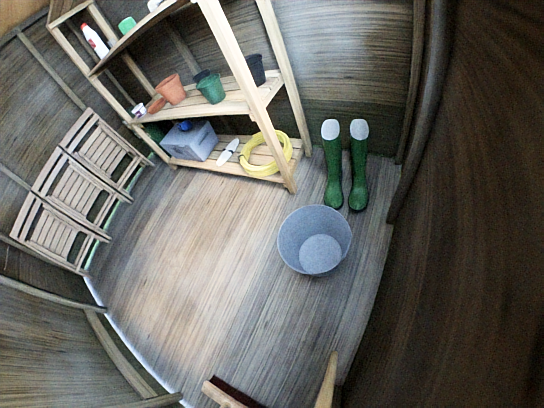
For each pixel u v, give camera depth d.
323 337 0.784
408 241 0.504
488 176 0.152
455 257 0.195
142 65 1.129
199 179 1.517
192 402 0.726
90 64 1.089
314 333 0.804
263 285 0.982
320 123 1.140
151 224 1.443
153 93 1.284
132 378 0.671
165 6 0.387
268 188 1.275
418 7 0.391
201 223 1.293
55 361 0.401
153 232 1.393
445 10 0.190
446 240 0.247
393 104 0.824
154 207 1.532
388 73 0.704
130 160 1.782
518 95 0.088
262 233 1.131
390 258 0.768
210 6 0.378
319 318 0.832
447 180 0.290
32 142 0.846
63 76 0.913
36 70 0.673
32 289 0.620
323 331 0.798
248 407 0.616
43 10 0.468
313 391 0.666
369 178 1.109
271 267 1.019
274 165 1.101
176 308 1.036
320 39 0.696
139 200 1.657
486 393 0.058
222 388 0.721
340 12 0.559
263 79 0.788
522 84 0.079
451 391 0.093
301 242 1.020
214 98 0.803
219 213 1.290
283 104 1.116
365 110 0.930
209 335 0.913
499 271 0.106
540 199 0.069
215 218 1.280
